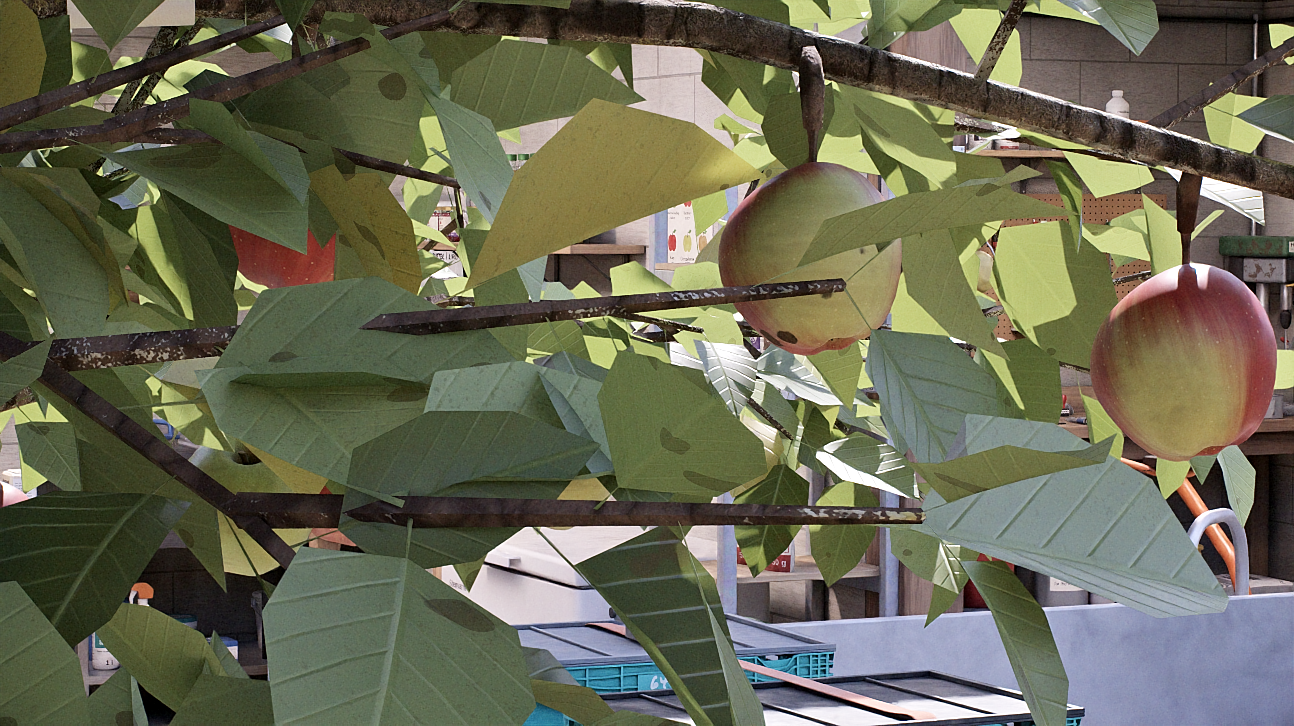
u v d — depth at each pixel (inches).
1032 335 50.51
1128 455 450.93
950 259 49.05
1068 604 451.55
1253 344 44.20
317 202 34.42
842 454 58.87
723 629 22.77
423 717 19.81
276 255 43.10
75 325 31.88
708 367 52.62
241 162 32.28
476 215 68.17
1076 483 21.77
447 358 24.14
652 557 22.19
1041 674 20.63
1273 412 459.76
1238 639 230.92
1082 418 452.81
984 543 20.98
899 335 23.63
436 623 20.63
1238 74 45.19
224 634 421.00
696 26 43.41
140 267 50.01
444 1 43.12
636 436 20.26
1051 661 20.76
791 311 42.03
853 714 166.07
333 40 64.03
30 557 21.59
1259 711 232.01
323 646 19.87
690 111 320.31
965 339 48.97
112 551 21.72
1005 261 50.39
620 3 43.38
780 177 42.38
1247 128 46.22
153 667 31.39
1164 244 49.12
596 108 24.44
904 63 43.67
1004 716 164.15
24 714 20.37
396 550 21.80
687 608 22.49
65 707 20.28
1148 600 20.91
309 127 34.77
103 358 24.47
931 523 20.90
